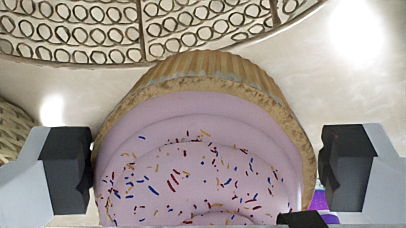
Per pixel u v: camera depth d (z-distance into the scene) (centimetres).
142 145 12.3
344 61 53.8
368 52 53.1
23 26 43.2
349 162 12.4
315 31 49.1
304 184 13.9
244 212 12.2
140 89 12.9
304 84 56.1
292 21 23.0
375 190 12.5
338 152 12.4
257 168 12.0
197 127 12.1
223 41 48.4
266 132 12.9
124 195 12.0
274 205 12.1
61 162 12.3
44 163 12.3
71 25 43.9
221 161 11.6
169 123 12.2
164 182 11.7
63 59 47.2
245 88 12.7
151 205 11.8
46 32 44.1
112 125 13.3
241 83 12.7
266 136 12.5
